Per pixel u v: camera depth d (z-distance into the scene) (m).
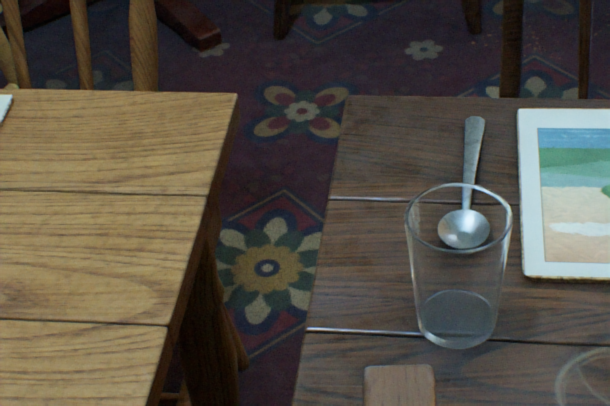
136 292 0.919
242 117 2.362
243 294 1.978
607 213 0.944
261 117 2.358
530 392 0.817
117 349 0.874
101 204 1.004
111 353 0.872
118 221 0.985
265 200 2.161
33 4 2.643
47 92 1.138
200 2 2.714
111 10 2.713
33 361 0.871
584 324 0.862
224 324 1.235
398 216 0.967
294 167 2.229
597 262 0.902
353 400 0.822
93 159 1.052
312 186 2.182
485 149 1.026
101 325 0.894
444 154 1.024
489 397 0.816
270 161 2.248
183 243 0.959
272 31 2.599
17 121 1.104
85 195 1.014
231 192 2.185
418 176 1.004
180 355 1.256
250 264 2.033
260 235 2.089
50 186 1.027
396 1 2.659
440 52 2.491
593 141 1.015
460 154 1.023
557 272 0.897
